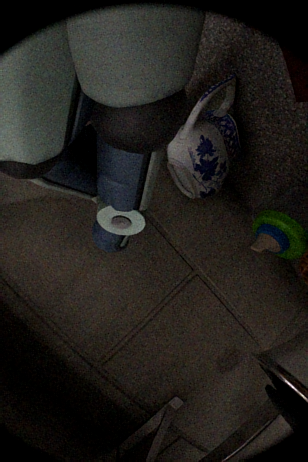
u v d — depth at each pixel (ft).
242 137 0.888
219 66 0.705
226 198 1.206
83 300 1.069
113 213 0.184
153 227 1.131
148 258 1.127
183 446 1.177
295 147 0.718
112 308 1.095
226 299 1.217
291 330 1.303
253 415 1.172
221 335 1.208
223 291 1.207
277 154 0.807
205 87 0.832
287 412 0.278
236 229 1.219
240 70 0.657
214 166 0.746
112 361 1.096
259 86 0.651
